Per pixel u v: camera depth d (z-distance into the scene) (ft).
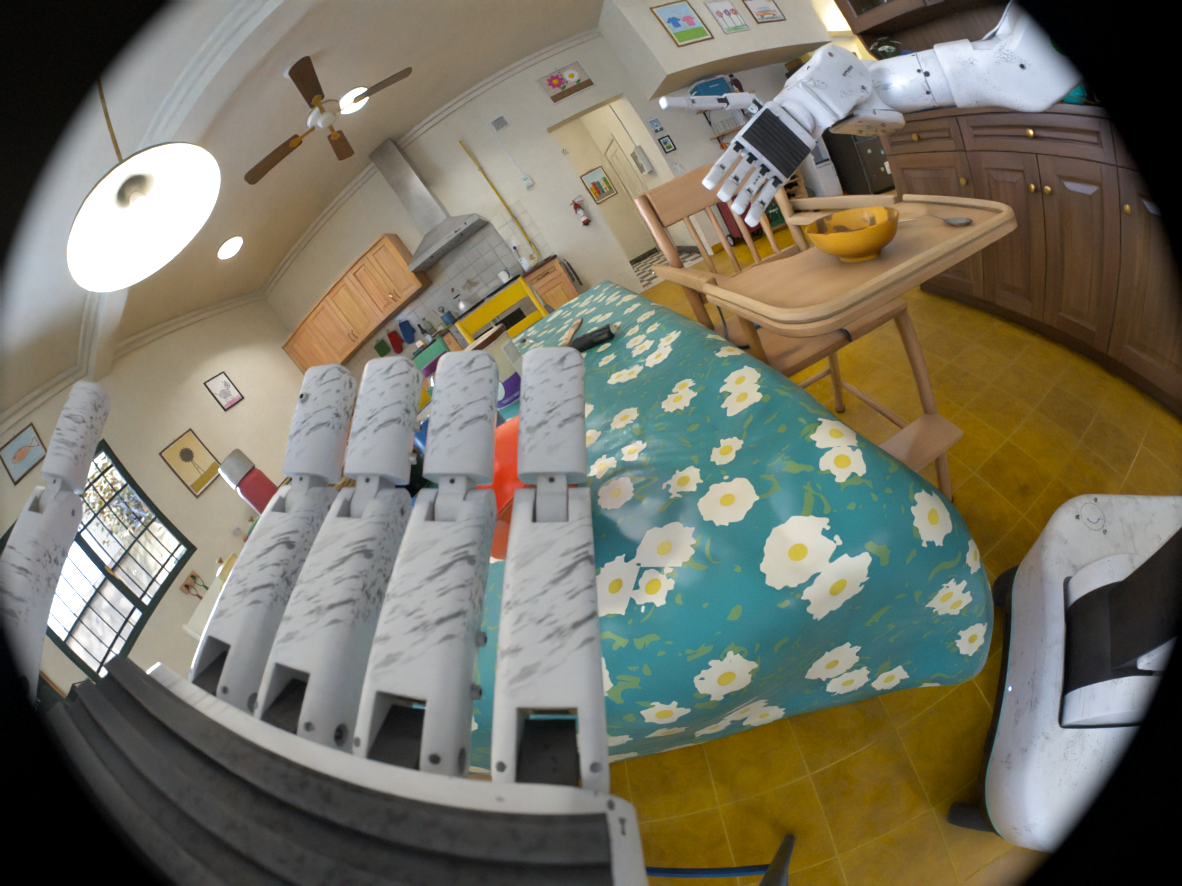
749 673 0.386
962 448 2.189
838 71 0.586
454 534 0.182
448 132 8.522
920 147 2.189
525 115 8.577
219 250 5.594
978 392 2.348
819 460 0.480
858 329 1.580
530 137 9.063
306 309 10.943
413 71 5.200
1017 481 1.598
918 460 1.634
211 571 5.272
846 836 0.893
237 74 1.543
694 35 5.667
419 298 11.637
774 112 0.807
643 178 13.163
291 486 0.205
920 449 1.667
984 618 0.322
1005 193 1.449
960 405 2.444
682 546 0.533
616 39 6.622
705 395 0.807
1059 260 1.173
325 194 8.080
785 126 0.822
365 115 5.791
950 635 0.360
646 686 0.409
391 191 9.322
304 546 0.180
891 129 0.750
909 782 0.920
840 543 0.374
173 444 5.273
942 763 0.860
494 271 11.533
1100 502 0.469
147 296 3.905
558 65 7.570
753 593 0.402
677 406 0.849
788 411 0.593
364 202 9.312
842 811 1.046
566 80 7.929
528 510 0.197
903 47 1.549
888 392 3.214
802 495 0.462
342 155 5.028
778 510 0.473
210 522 5.788
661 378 1.001
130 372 4.117
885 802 0.922
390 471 0.210
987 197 1.732
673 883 1.125
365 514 0.187
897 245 0.887
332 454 0.222
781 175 0.927
